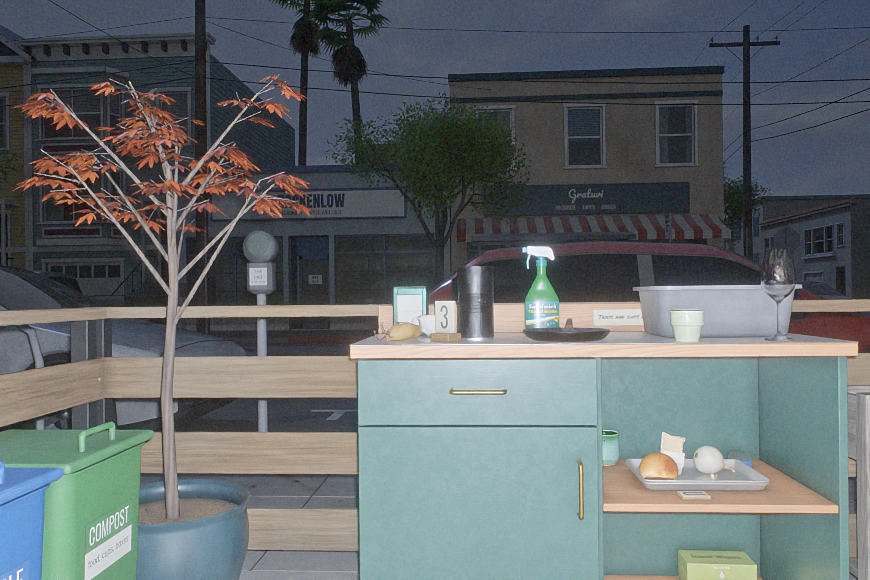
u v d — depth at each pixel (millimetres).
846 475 1688
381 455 1741
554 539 1714
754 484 1808
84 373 2270
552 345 1713
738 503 1717
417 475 1736
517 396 1720
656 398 2192
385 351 1740
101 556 1485
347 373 2350
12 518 1196
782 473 1995
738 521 2176
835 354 1670
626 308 2192
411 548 1737
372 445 1743
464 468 1728
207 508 2078
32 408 2004
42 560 1359
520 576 1720
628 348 1701
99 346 2428
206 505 2107
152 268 1898
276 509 2368
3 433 1658
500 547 1723
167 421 1970
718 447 2180
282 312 2351
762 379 2142
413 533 1736
